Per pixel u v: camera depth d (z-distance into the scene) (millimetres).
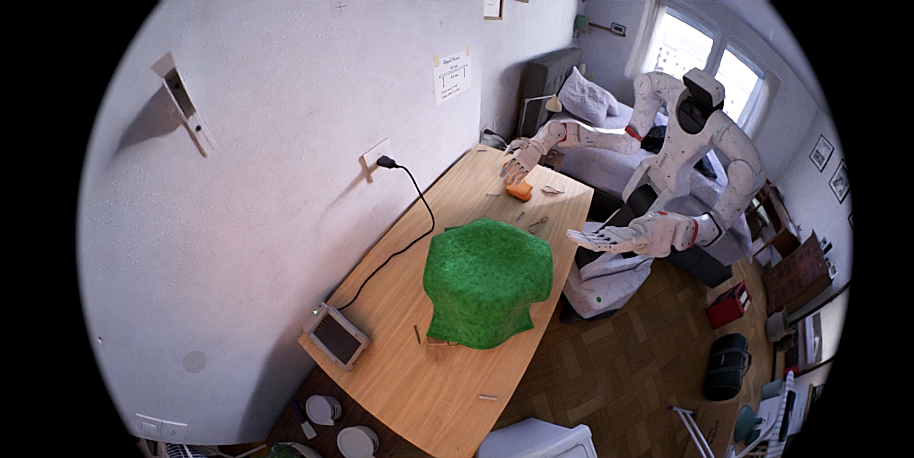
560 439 492
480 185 790
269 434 405
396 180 640
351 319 522
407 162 644
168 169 120
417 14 358
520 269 485
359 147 462
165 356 126
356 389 423
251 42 145
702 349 1003
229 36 107
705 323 1115
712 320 1078
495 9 605
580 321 1249
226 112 177
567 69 1468
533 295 454
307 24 200
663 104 2170
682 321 1164
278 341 440
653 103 528
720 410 537
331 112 352
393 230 680
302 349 537
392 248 644
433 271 500
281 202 346
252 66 173
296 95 271
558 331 1223
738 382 540
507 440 689
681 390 874
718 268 1077
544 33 1160
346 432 432
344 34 268
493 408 410
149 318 104
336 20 235
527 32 958
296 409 481
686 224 359
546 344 1183
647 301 1287
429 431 379
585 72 2620
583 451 455
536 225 691
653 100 518
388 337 501
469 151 910
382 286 577
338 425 484
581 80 1549
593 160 1326
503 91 1104
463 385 442
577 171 1455
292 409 486
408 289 574
